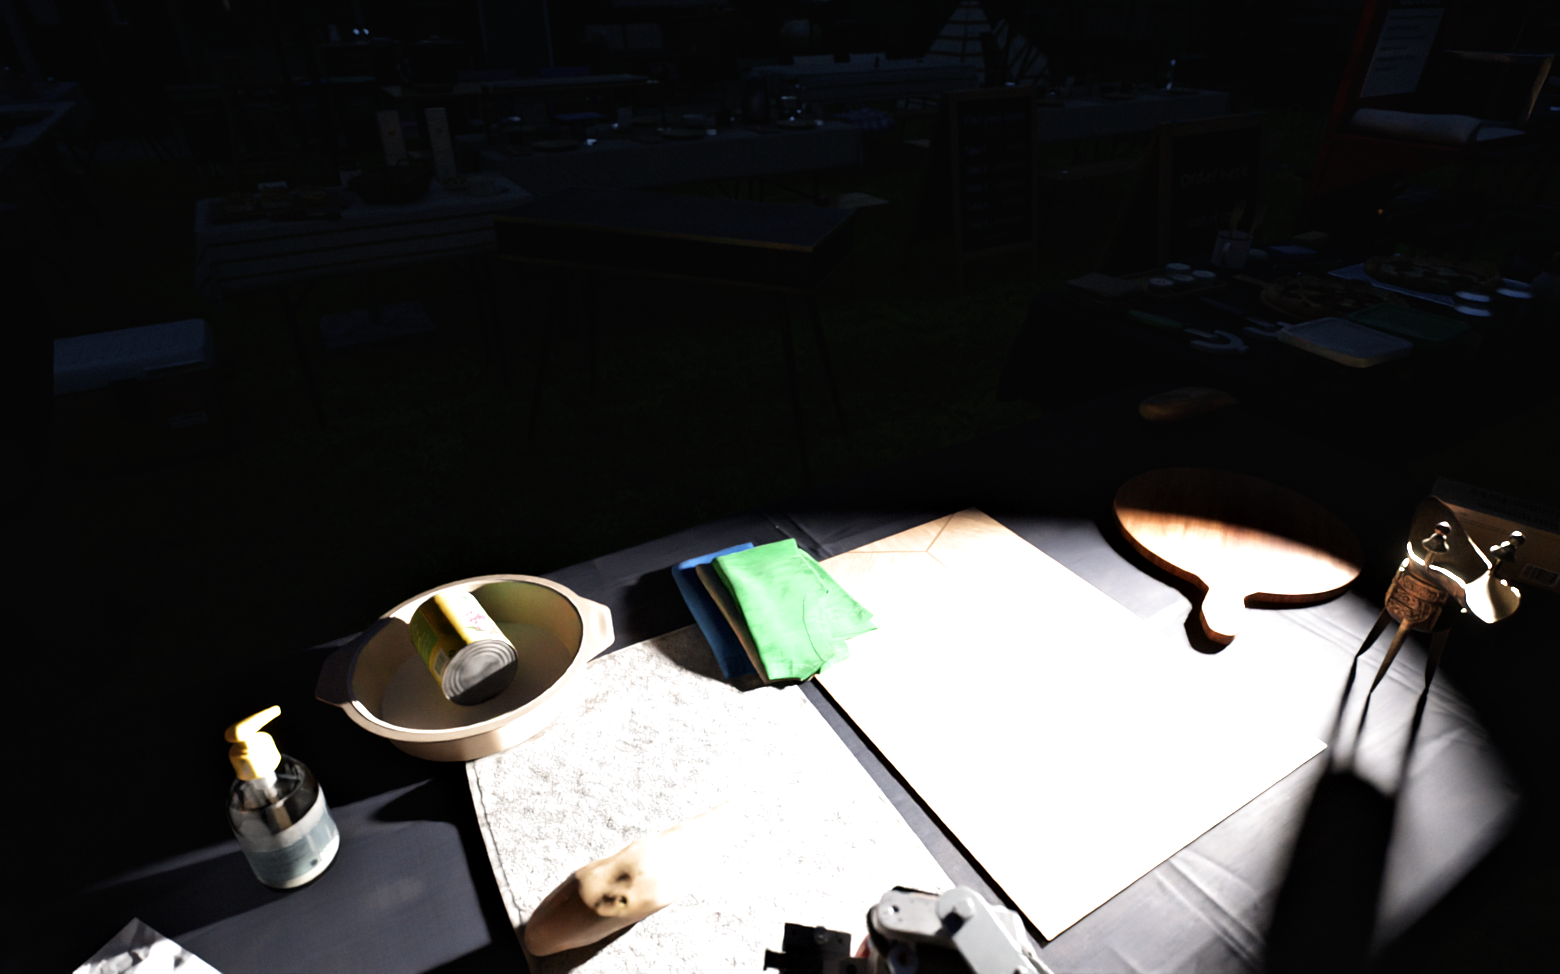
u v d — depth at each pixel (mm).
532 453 2821
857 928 650
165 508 2516
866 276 4502
